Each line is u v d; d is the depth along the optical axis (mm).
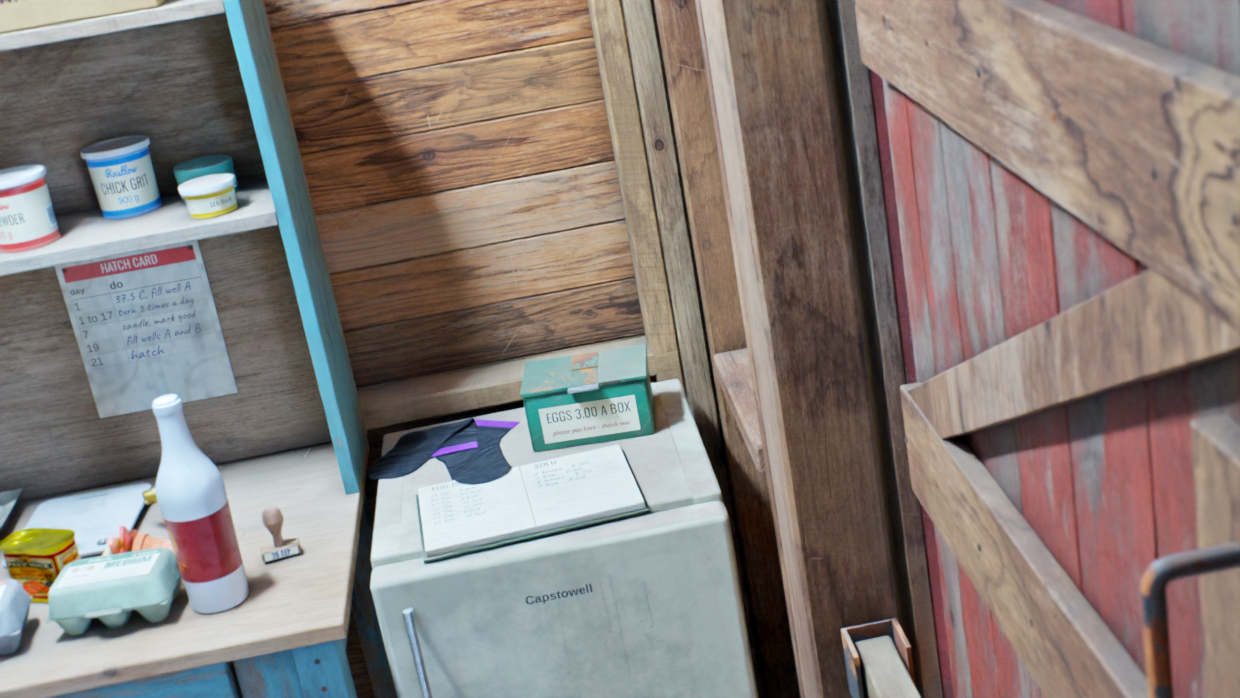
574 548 2144
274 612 2084
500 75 2547
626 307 2689
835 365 1894
